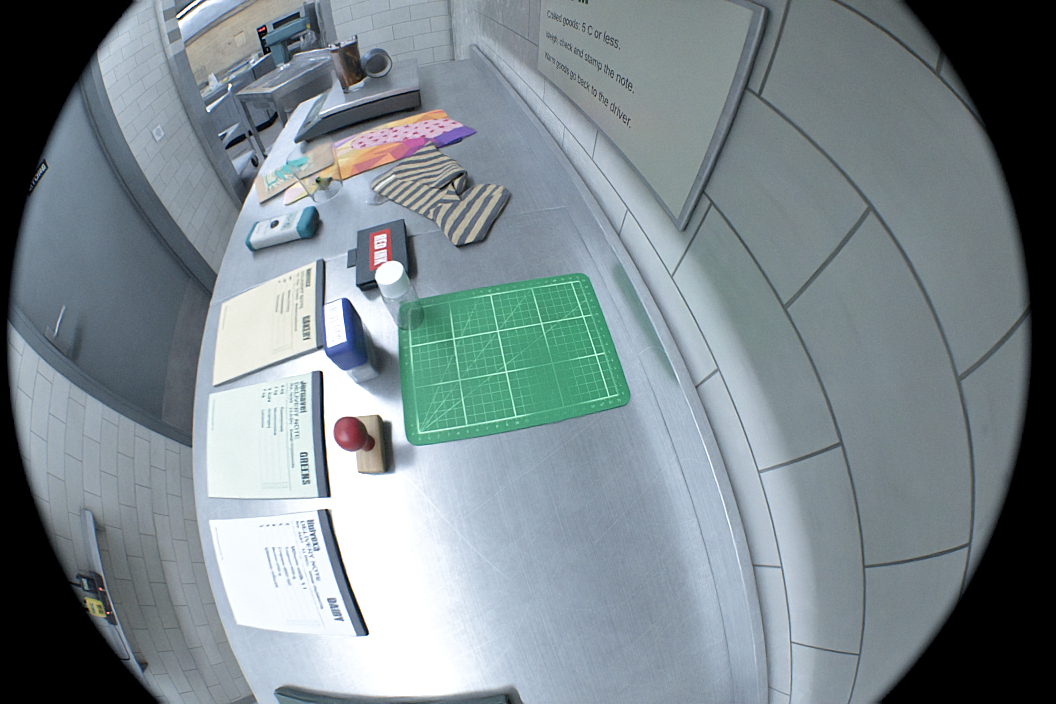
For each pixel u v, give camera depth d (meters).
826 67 0.074
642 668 0.213
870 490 0.104
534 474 0.322
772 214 0.168
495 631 0.243
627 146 0.302
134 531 0.413
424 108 0.676
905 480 0.076
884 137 0.063
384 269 0.323
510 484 0.317
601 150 0.369
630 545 0.286
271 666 0.172
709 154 0.199
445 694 0.198
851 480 0.123
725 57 0.136
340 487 0.305
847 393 0.131
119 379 0.630
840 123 0.087
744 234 0.200
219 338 0.375
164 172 0.838
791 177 0.140
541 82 0.466
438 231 0.468
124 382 0.662
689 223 0.260
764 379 0.210
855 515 0.113
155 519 0.567
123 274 0.686
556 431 0.343
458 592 0.262
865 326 0.113
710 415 0.289
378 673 0.203
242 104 1.487
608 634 0.239
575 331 0.393
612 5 0.206
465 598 0.260
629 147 0.299
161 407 0.900
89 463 0.298
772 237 0.174
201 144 1.127
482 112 0.654
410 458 0.326
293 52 3.384
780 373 0.192
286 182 0.538
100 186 0.402
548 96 0.461
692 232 0.260
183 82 0.704
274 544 0.258
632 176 0.325
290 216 0.455
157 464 0.707
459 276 0.430
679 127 0.217
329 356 0.294
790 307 0.173
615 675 0.211
